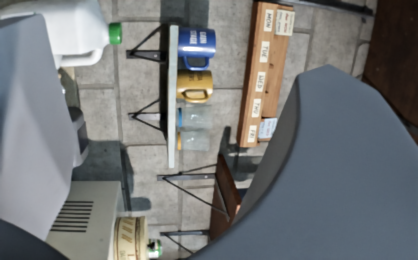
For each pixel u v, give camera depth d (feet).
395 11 2.226
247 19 2.403
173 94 2.111
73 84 2.342
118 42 1.637
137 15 2.232
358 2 2.458
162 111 2.695
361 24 2.597
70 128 0.334
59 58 1.605
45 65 0.247
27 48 0.204
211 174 3.144
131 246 1.992
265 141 3.090
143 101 2.612
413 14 1.998
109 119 2.639
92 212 2.145
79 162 2.100
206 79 2.222
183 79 2.188
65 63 1.675
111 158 2.850
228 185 2.559
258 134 2.937
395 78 2.350
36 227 0.256
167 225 3.467
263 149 3.125
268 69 2.488
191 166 3.067
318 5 2.324
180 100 2.691
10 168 0.204
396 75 2.332
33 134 0.228
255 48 2.373
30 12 1.273
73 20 1.335
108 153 2.815
